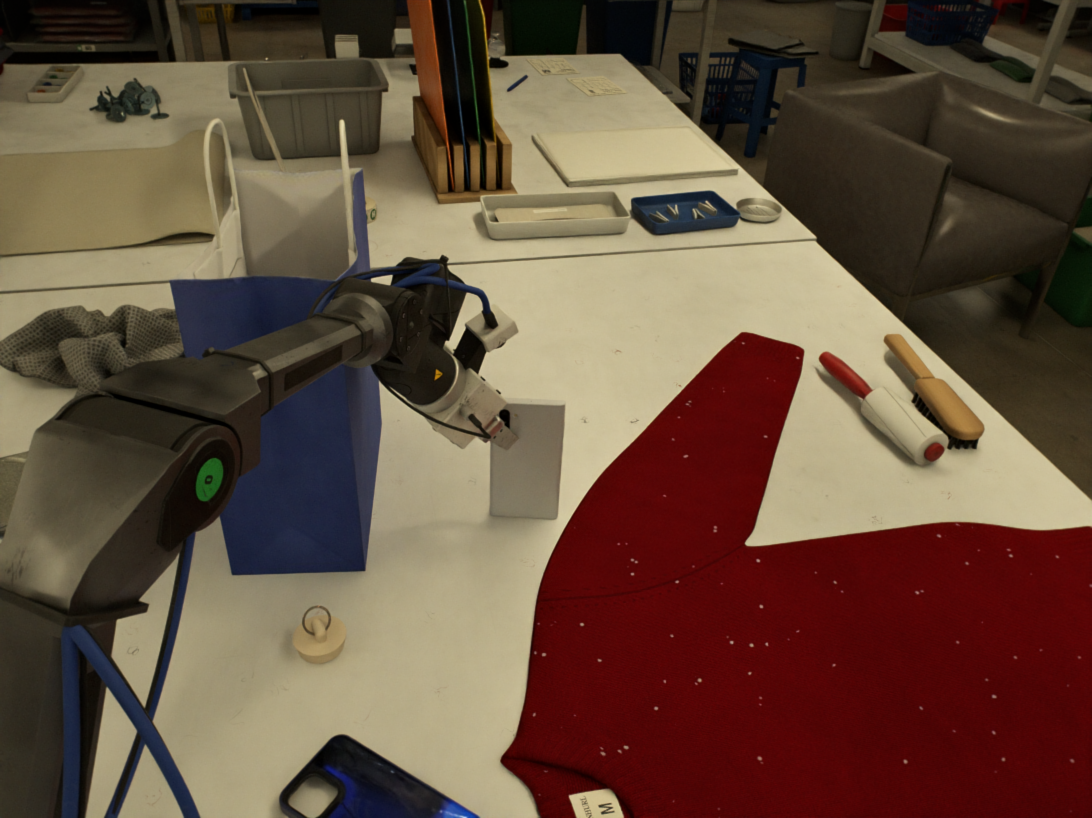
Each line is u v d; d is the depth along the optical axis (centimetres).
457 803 71.9
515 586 92.2
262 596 89.9
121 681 43.1
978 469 110.7
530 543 97.2
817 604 90.6
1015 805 74.0
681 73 513.8
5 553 44.7
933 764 76.7
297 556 91.2
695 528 98.8
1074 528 101.7
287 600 89.6
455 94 162.9
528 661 84.7
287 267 99.4
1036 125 287.8
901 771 76.0
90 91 213.2
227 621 87.3
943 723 80.0
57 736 44.7
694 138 199.2
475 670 83.7
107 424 47.9
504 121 207.8
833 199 287.7
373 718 79.2
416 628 87.4
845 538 98.9
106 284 139.7
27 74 221.3
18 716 44.5
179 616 57.9
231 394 51.3
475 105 162.8
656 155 189.9
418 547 96.1
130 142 187.8
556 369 125.0
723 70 523.0
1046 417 278.2
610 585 91.5
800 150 295.7
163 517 45.9
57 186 167.0
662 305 140.9
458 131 168.3
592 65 247.7
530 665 83.8
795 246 159.8
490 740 77.9
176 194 161.7
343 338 64.3
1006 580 94.4
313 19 639.5
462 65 167.4
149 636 85.5
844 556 96.3
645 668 83.5
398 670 83.4
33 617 43.8
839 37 599.4
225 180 173.7
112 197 164.0
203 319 75.6
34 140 186.6
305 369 60.0
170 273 143.0
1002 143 293.3
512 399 91.9
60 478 46.1
